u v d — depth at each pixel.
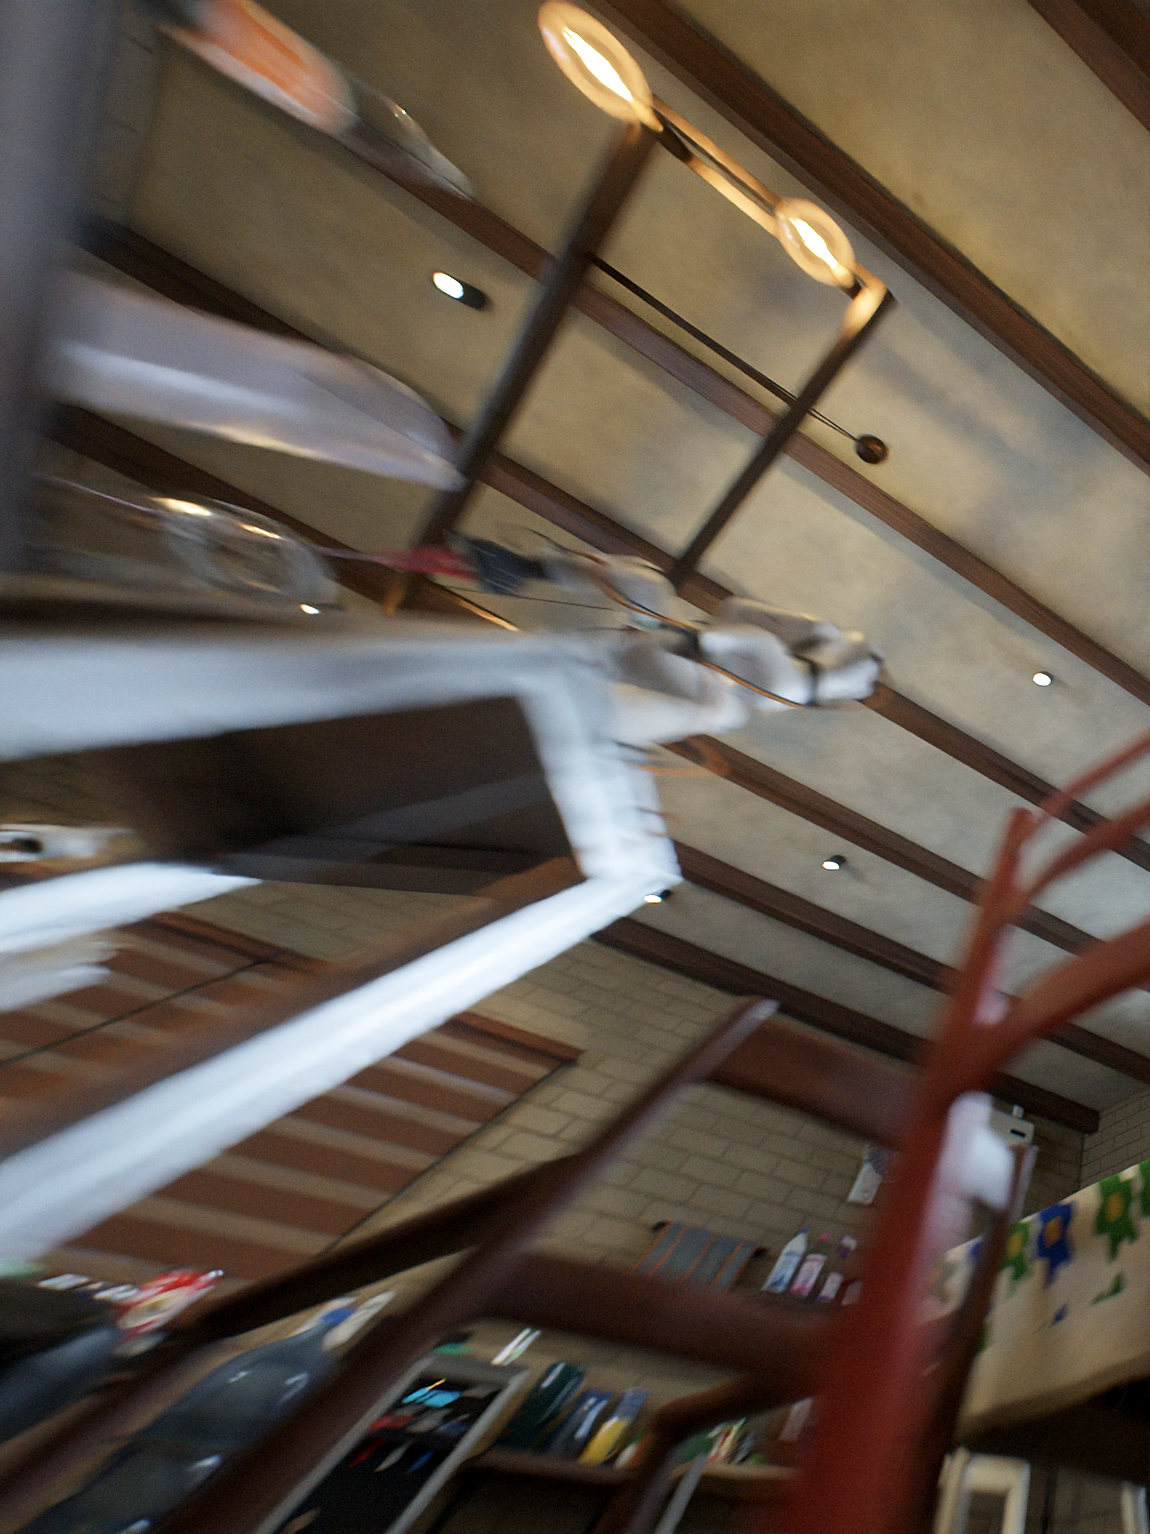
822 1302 2.277
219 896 2.294
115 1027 1.856
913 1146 0.228
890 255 1.730
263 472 2.047
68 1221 1.550
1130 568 2.222
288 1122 1.911
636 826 0.432
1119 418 1.847
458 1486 1.597
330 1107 1.993
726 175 1.671
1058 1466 0.648
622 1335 0.358
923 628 2.336
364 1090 2.074
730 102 1.494
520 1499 1.638
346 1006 0.277
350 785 0.412
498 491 1.947
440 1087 2.200
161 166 1.657
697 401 1.946
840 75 1.573
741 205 1.115
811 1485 0.142
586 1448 1.770
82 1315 0.803
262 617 0.316
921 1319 0.180
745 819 2.802
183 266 1.732
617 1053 2.683
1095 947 0.248
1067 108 1.606
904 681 2.449
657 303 1.180
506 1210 0.372
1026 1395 0.524
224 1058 0.243
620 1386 1.905
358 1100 2.045
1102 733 2.576
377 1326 0.313
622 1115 0.437
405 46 1.544
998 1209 0.621
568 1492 1.692
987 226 1.728
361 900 2.566
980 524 2.142
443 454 1.891
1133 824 0.326
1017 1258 0.646
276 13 1.514
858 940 3.048
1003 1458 0.627
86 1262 1.519
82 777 2.336
